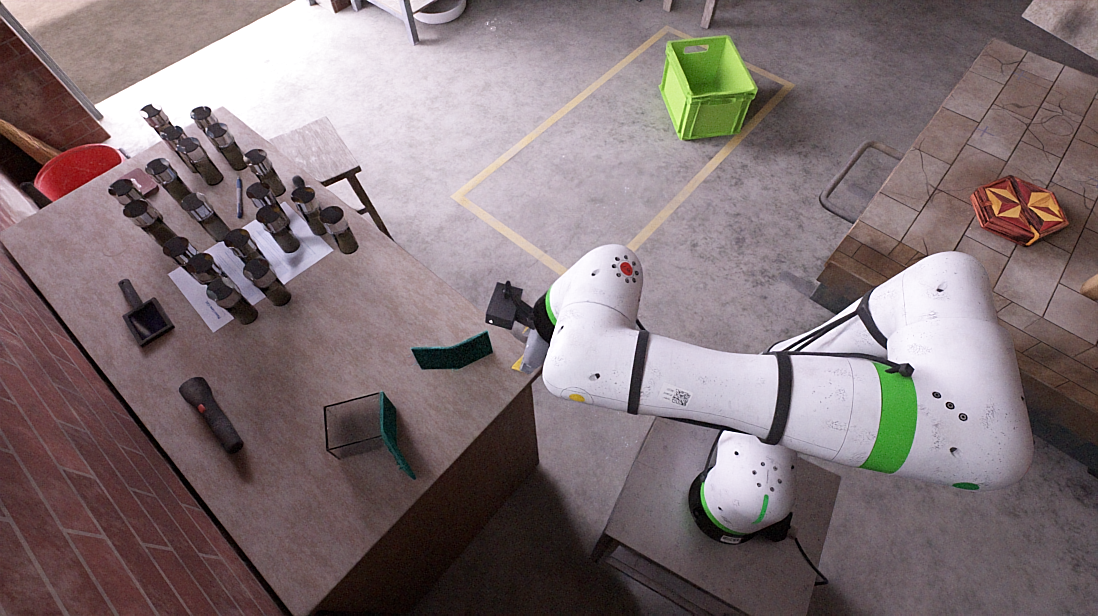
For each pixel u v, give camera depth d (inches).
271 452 38.67
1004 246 54.32
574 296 27.79
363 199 75.82
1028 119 63.81
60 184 81.71
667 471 45.28
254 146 54.73
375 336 43.43
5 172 86.12
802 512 43.52
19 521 20.54
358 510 36.59
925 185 58.61
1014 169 59.71
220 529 36.69
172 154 54.24
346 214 50.02
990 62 69.37
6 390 28.07
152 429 39.62
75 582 20.32
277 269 46.83
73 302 45.33
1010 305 51.44
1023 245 54.05
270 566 34.86
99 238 48.81
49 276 46.71
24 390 29.74
